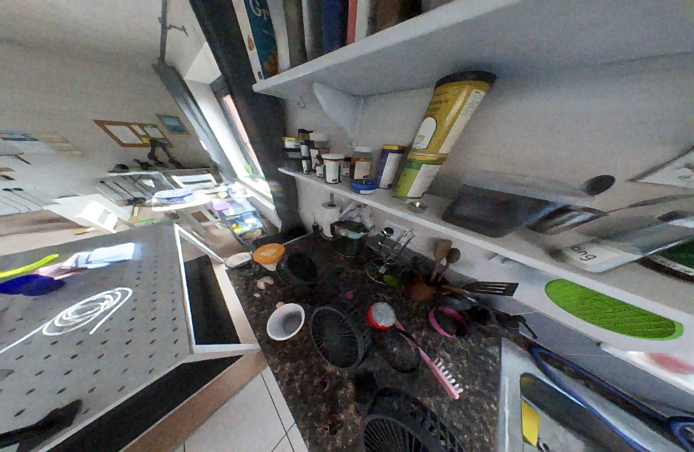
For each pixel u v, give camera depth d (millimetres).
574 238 249
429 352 398
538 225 254
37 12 996
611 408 329
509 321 383
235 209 1390
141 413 589
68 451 513
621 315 226
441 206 340
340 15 214
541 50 166
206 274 1167
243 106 560
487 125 275
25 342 431
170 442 633
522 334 451
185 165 2772
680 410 305
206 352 504
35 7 951
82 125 1976
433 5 151
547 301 366
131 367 400
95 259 660
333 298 514
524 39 151
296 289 431
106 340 447
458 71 226
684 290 163
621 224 237
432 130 261
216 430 665
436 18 142
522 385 412
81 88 1834
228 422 685
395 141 404
